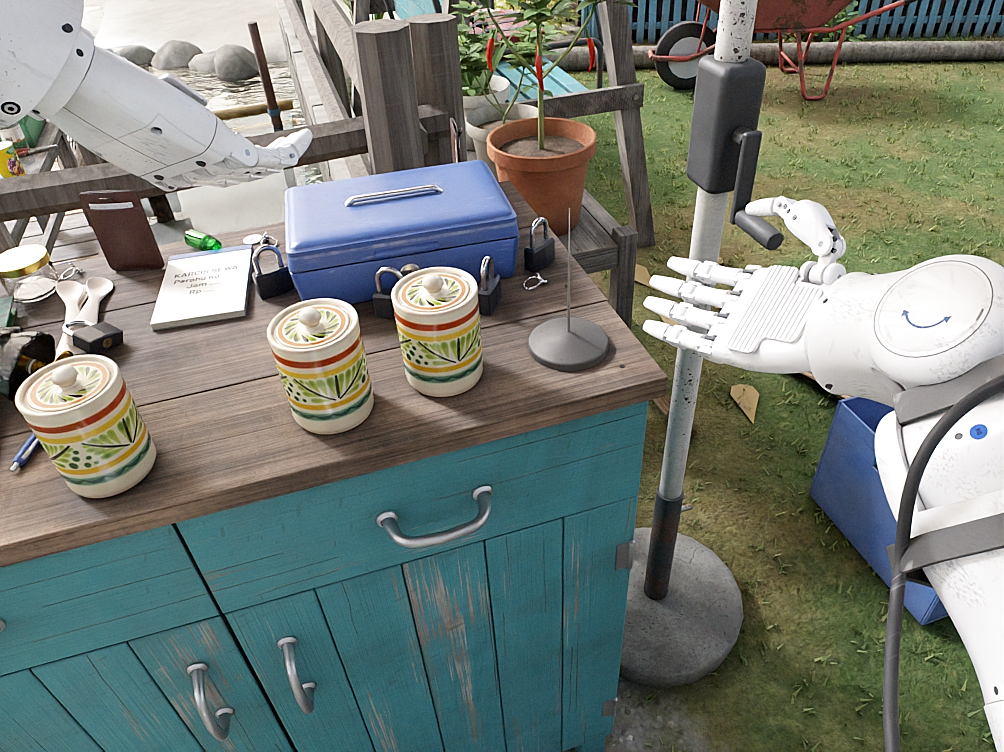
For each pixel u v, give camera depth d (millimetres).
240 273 853
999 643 307
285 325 613
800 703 1323
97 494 590
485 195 816
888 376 389
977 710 1293
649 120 3582
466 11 1955
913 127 3389
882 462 364
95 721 748
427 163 1190
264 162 447
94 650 687
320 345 590
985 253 2496
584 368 701
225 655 748
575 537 814
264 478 609
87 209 836
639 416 725
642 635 1376
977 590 317
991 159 3086
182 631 706
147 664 719
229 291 823
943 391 361
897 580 342
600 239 1505
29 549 574
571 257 865
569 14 1176
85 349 738
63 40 338
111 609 658
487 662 917
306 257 753
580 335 717
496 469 706
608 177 3092
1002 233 2598
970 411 349
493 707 994
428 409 666
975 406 323
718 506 1690
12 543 566
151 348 761
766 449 1823
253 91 5921
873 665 1371
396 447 632
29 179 1006
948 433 350
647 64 4188
